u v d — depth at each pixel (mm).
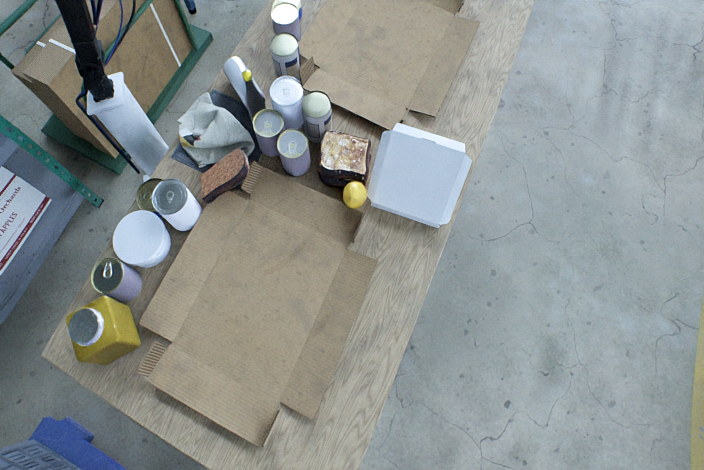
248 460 833
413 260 973
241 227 994
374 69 1148
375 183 973
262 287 946
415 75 1142
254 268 961
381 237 991
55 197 1699
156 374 871
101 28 1515
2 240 1537
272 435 849
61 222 1671
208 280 951
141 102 1897
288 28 1104
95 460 1391
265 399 868
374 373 890
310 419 860
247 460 833
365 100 1107
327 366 875
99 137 1735
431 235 993
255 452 838
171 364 884
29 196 1578
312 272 958
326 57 1161
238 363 892
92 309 810
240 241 982
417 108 1098
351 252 970
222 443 843
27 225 1619
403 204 977
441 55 1158
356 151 1009
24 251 1620
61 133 1929
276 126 988
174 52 1970
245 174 955
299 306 932
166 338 905
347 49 1170
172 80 2025
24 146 1372
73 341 802
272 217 1003
